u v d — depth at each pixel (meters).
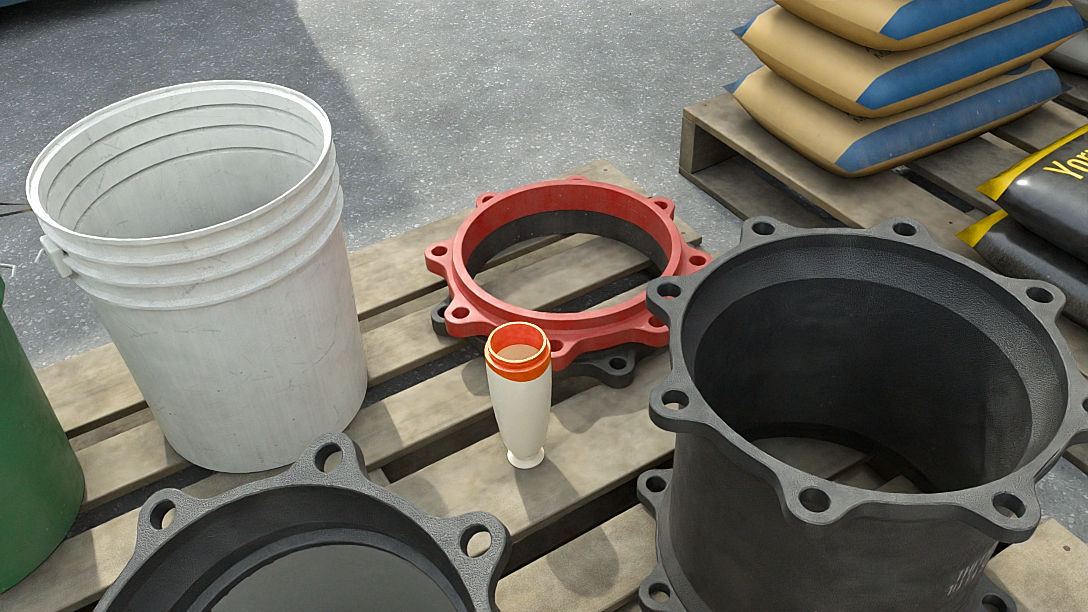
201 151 1.118
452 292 1.232
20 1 2.264
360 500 0.685
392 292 1.340
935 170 1.482
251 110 1.081
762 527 0.767
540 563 0.993
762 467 0.703
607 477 1.075
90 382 1.228
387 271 1.377
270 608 0.788
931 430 0.970
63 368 1.250
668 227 1.275
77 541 1.039
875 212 1.405
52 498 1.011
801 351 0.993
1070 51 1.641
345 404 1.127
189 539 0.702
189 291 0.898
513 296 1.323
